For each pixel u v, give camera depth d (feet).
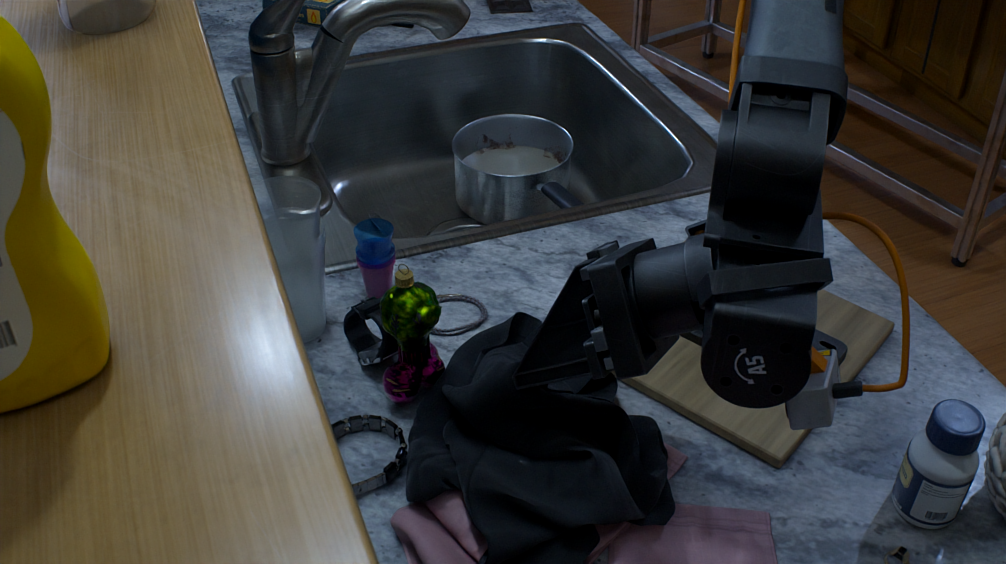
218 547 1.014
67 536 1.017
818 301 2.921
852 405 2.622
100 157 1.654
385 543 2.254
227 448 1.127
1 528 1.020
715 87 9.914
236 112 3.919
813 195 1.758
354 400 2.627
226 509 1.055
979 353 7.339
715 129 3.833
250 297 1.351
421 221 4.297
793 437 2.477
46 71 1.935
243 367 1.238
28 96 0.991
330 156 4.397
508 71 4.539
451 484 2.270
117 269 1.399
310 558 1.006
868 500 2.356
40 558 0.991
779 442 2.463
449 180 4.547
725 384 1.786
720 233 1.801
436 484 2.234
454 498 2.261
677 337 2.239
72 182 1.589
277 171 3.484
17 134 0.997
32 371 1.135
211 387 1.207
